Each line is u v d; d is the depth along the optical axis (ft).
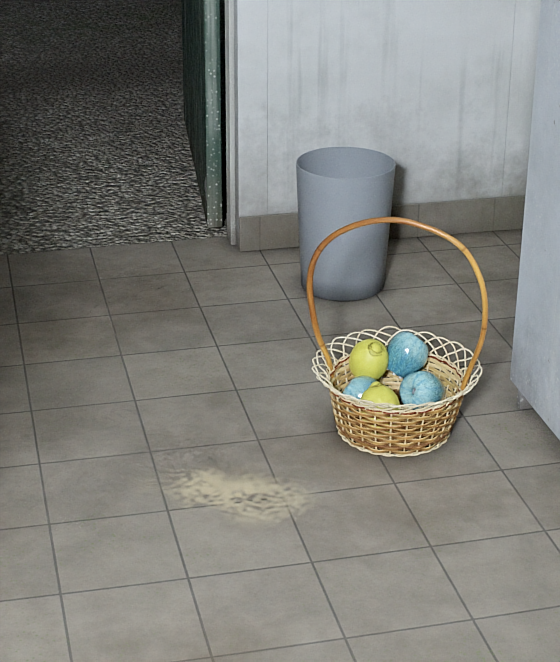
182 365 9.417
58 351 9.598
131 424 8.694
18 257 11.090
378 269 10.350
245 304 10.300
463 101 11.090
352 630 6.856
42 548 7.479
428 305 10.296
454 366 8.638
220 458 8.331
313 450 8.419
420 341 8.627
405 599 7.084
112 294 10.453
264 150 10.899
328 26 10.578
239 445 8.469
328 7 10.513
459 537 7.586
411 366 8.625
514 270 10.889
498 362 9.470
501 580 7.228
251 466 8.251
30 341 9.736
